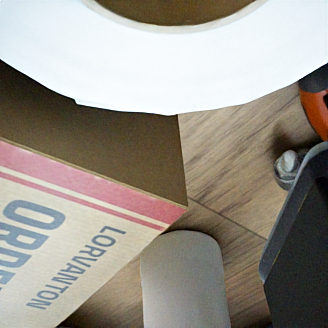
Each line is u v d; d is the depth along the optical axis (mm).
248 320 493
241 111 303
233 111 302
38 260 261
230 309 473
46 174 218
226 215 372
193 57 205
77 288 284
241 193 357
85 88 210
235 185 350
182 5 203
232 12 195
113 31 193
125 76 207
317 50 210
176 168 256
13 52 194
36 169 215
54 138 218
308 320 61
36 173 217
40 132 215
